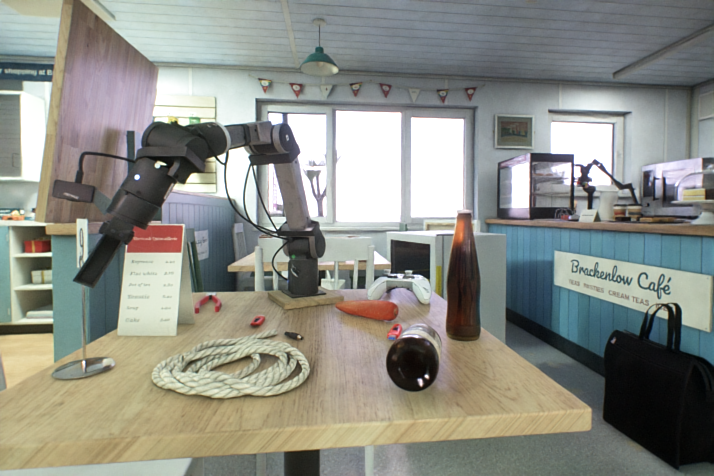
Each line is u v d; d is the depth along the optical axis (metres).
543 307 2.837
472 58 3.317
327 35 2.896
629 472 1.391
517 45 3.060
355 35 2.895
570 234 2.516
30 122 3.154
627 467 1.419
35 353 2.562
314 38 2.946
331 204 3.715
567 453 1.501
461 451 1.512
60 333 1.372
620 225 2.042
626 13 2.570
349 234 3.655
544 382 0.485
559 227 2.587
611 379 1.702
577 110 3.924
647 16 2.609
